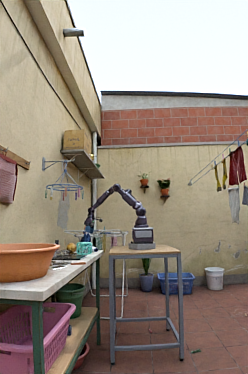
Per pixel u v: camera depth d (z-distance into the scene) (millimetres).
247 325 1961
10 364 789
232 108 4150
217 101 4190
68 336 1296
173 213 3696
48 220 1967
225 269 3497
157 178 3813
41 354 712
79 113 3141
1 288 728
